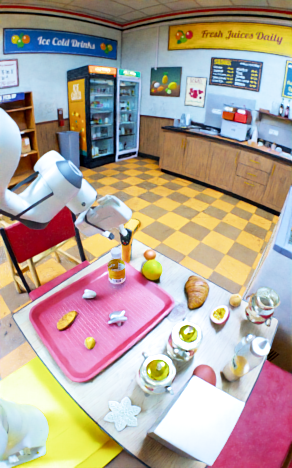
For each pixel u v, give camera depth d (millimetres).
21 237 888
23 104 2866
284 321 867
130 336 561
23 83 2660
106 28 3065
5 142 212
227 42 2354
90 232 653
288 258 748
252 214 2768
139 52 3434
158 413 388
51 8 2092
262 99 2565
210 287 722
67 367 459
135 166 4169
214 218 2602
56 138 3733
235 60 2462
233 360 422
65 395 467
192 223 2475
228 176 3028
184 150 3325
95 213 576
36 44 2379
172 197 3029
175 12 2490
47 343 502
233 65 2534
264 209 2901
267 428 491
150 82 3677
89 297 642
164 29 2831
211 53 2643
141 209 2693
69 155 3674
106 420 364
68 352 505
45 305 614
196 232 2325
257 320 533
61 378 444
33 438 309
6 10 1626
